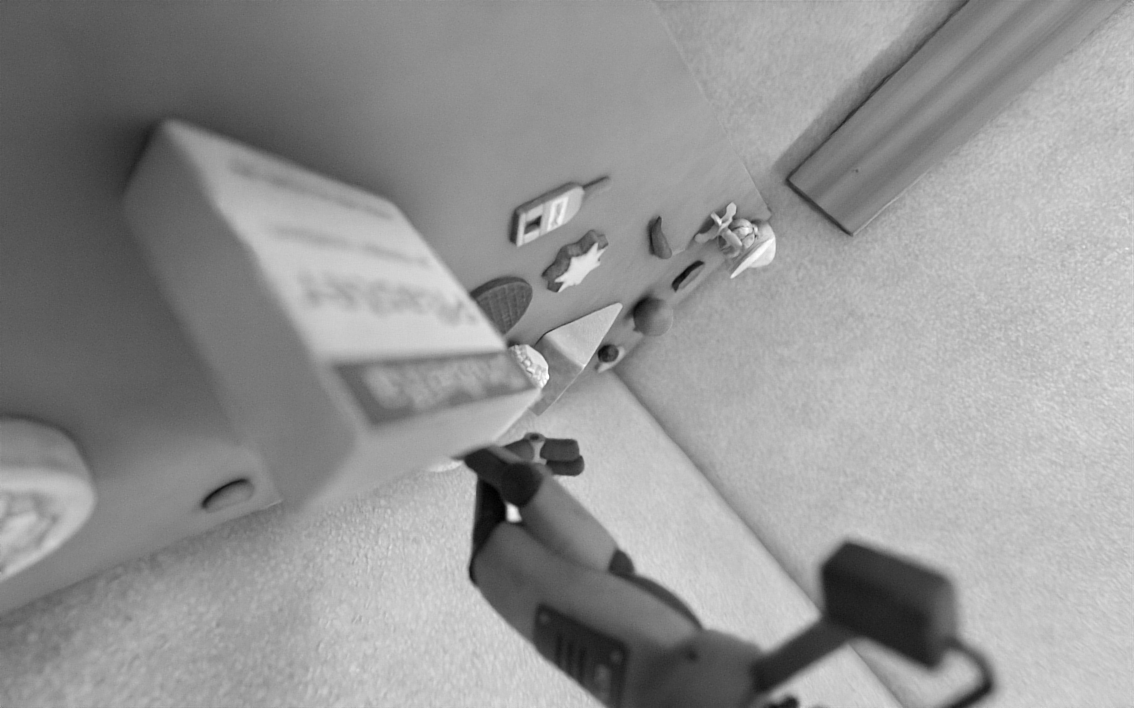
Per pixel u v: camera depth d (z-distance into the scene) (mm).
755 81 765
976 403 664
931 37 636
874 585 106
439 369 114
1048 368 623
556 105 195
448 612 382
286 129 129
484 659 374
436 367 114
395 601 361
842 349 740
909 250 685
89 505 163
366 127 145
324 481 86
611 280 445
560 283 339
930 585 102
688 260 600
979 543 678
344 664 312
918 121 651
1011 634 670
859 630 110
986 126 631
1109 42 568
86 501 161
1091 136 583
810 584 798
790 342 777
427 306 134
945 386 680
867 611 107
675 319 870
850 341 734
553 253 310
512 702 365
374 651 329
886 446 724
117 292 134
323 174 148
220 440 226
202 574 297
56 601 250
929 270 676
